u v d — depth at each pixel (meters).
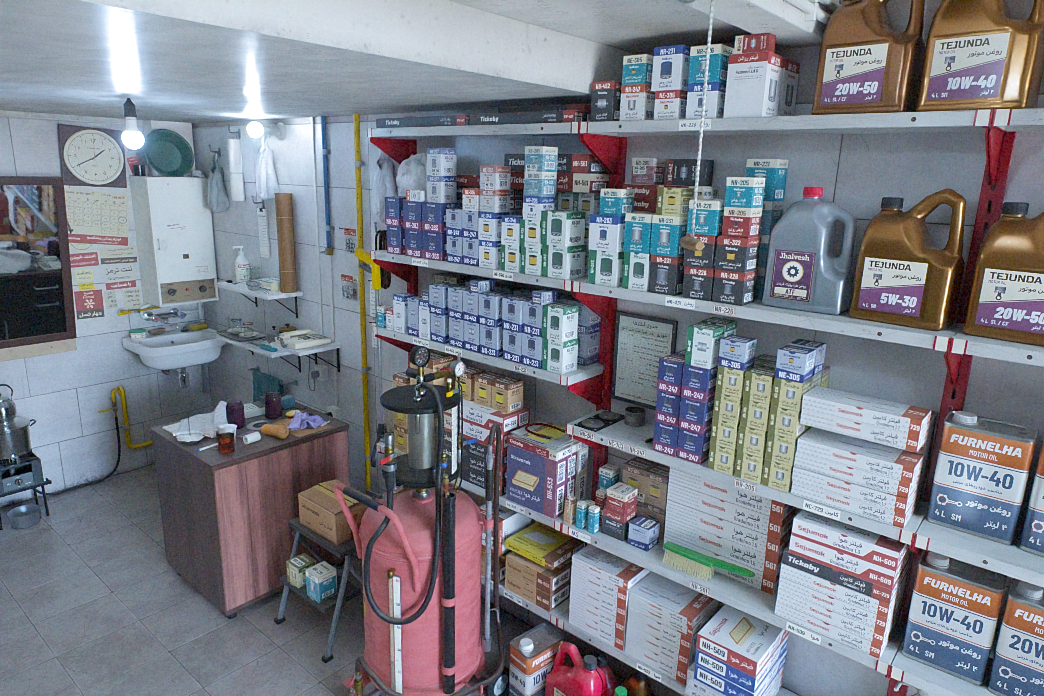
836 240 1.807
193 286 4.034
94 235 3.772
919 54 1.512
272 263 3.681
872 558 1.665
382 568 2.125
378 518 2.167
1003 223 1.449
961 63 1.423
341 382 3.444
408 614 2.136
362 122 2.990
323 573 2.604
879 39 1.507
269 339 3.633
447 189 2.456
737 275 1.768
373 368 3.247
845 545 1.702
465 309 2.435
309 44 1.313
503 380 2.491
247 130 3.615
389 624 2.164
